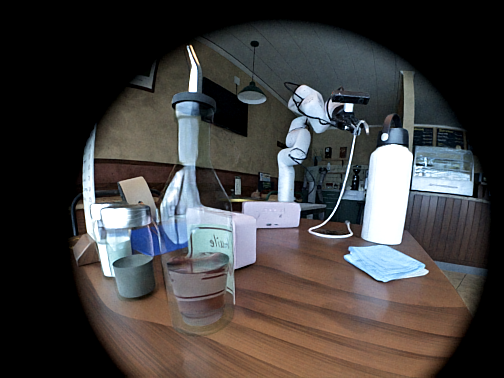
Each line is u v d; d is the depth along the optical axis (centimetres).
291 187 107.0
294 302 17.7
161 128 143.6
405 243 40.6
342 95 54.4
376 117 346.9
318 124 73.6
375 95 261.4
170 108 146.4
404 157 34.7
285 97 295.5
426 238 213.2
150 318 14.1
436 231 206.5
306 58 191.7
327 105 62.9
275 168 319.4
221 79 187.6
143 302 16.0
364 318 15.5
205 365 10.5
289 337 13.3
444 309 16.2
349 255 28.9
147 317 14.1
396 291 20.0
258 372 10.4
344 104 58.6
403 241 42.4
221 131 202.7
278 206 49.8
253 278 22.2
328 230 51.0
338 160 435.3
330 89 259.7
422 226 213.2
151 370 9.5
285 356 11.6
